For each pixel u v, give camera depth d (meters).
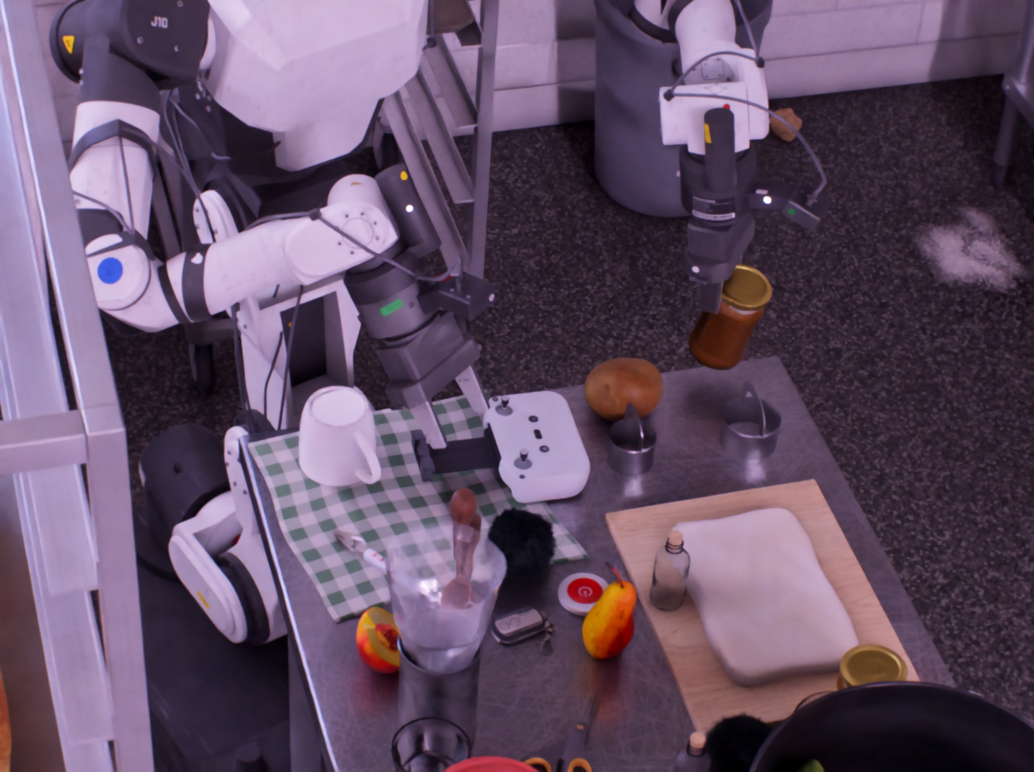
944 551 3.902
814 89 4.894
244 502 3.067
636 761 2.417
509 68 4.640
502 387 4.144
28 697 2.048
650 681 2.502
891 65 4.910
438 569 2.604
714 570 2.584
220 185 2.876
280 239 2.406
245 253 2.430
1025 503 4.002
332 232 2.399
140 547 3.530
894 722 2.237
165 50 2.478
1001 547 3.917
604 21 4.329
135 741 1.642
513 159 4.661
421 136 4.682
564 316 4.303
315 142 2.696
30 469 1.447
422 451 2.683
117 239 2.416
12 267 1.772
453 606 2.464
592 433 2.792
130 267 2.410
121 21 2.444
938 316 4.372
